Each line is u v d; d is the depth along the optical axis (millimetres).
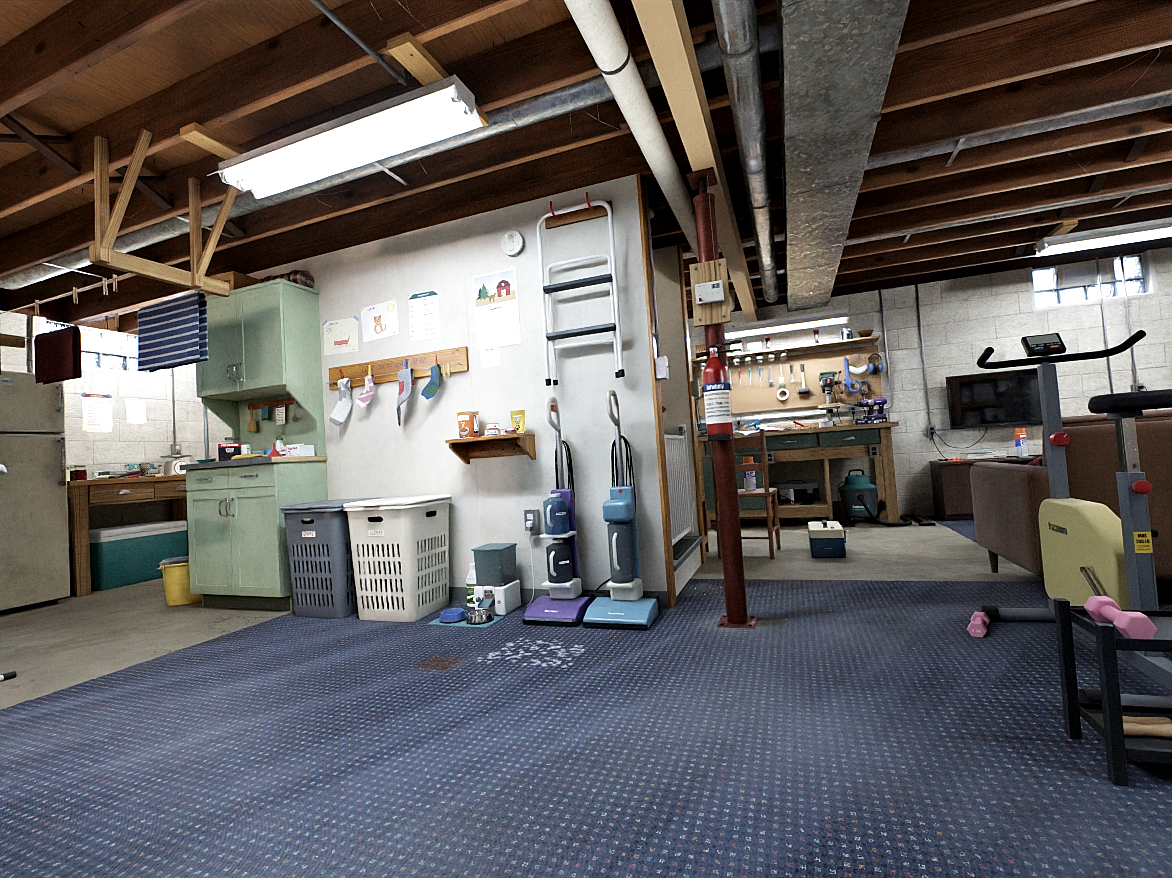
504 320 3010
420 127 2074
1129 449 1535
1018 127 2653
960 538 3884
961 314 4990
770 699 1622
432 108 1967
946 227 3854
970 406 4871
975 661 1778
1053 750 1252
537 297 2945
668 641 2186
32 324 4219
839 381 5209
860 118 2032
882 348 5215
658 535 2690
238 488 3221
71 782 1398
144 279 4147
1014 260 4950
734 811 1129
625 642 2210
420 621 2715
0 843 1161
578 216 2848
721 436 2244
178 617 3126
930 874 924
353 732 1590
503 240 2978
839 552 3524
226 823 1195
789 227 3031
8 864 1093
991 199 3570
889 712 1491
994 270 5004
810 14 1520
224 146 2227
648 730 1490
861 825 1058
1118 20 2063
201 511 3315
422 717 1659
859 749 1323
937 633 2056
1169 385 4454
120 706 1878
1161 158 2947
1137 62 2357
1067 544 1857
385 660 2185
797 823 1078
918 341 5109
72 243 3123
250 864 1061
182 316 2895
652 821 1116
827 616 2356
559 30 2047
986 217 3737
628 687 1778
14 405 3557
